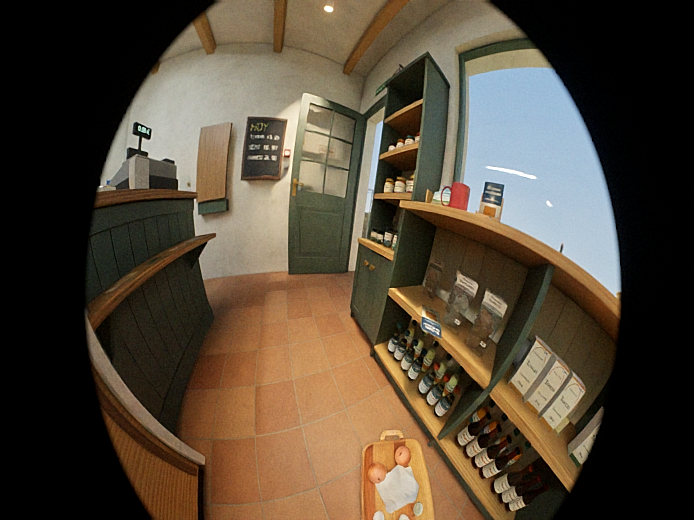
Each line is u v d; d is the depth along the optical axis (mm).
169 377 236
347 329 1142
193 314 538
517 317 269
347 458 424
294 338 940
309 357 841
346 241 1982
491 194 339
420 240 714
